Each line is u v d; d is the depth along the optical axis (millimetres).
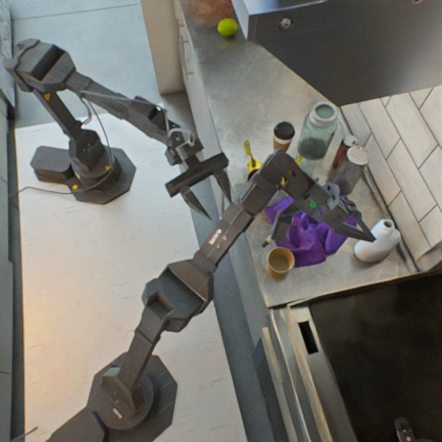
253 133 1345
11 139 2442
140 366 766
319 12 534
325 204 731
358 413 945
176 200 1226
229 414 969
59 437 904
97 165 1184
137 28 2864
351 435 941
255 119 1371
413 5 563
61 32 2841
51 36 2823
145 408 901
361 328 1028
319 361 1009
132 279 1116
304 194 694
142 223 1192
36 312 1077
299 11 525
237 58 1496
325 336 1019
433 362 995
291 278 1122
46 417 970
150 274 1122
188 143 786
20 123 2495
